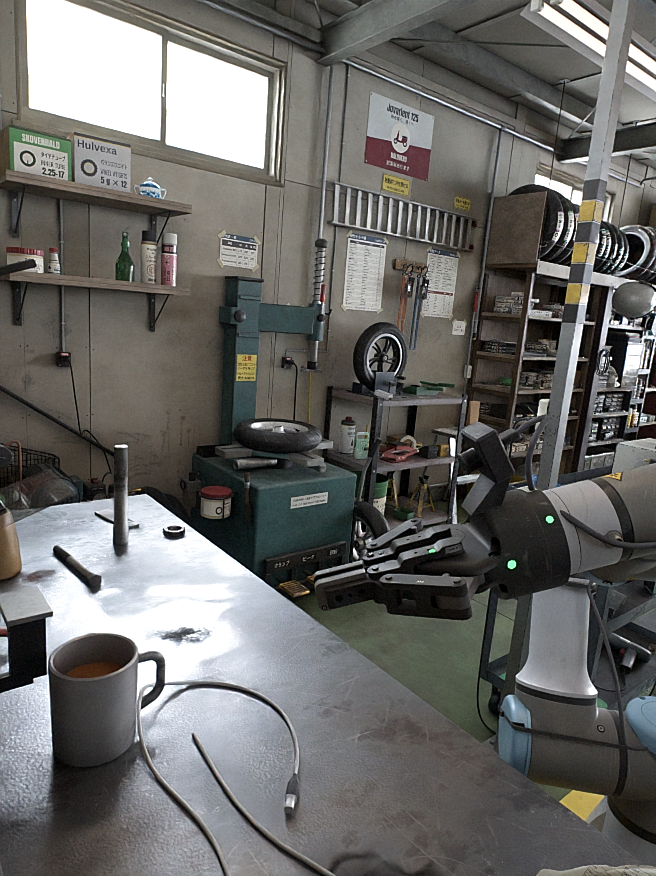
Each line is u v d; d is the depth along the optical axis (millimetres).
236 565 991
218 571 964
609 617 1754
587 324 4360
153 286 2460
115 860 456
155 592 878
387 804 529
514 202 3824
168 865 455
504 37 3073
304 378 3345
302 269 3181
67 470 2645
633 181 5043
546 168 4319
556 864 483
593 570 519
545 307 4206
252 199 2915
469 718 1960
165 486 2958
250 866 460
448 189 3721
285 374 3259
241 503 2512
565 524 405
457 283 3959
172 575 937
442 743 611
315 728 618
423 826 509
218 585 916
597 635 1634
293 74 2906
